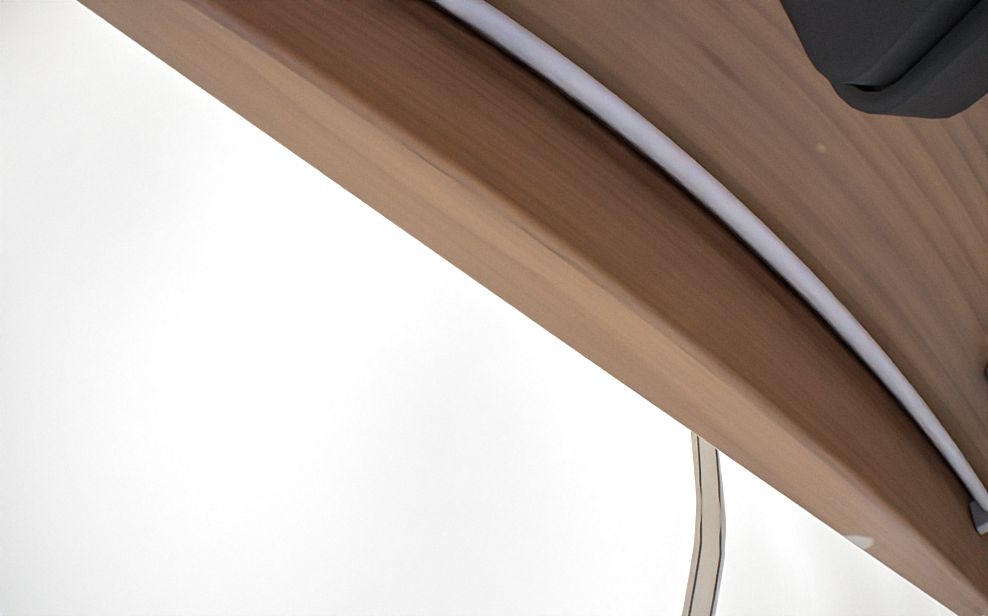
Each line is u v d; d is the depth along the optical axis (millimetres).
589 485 163
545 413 175
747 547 190
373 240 205
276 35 59
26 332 99
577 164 83
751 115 89
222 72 62
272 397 139
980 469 118
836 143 86
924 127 76
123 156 150
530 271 67
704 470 208
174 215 148
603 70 94
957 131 73
